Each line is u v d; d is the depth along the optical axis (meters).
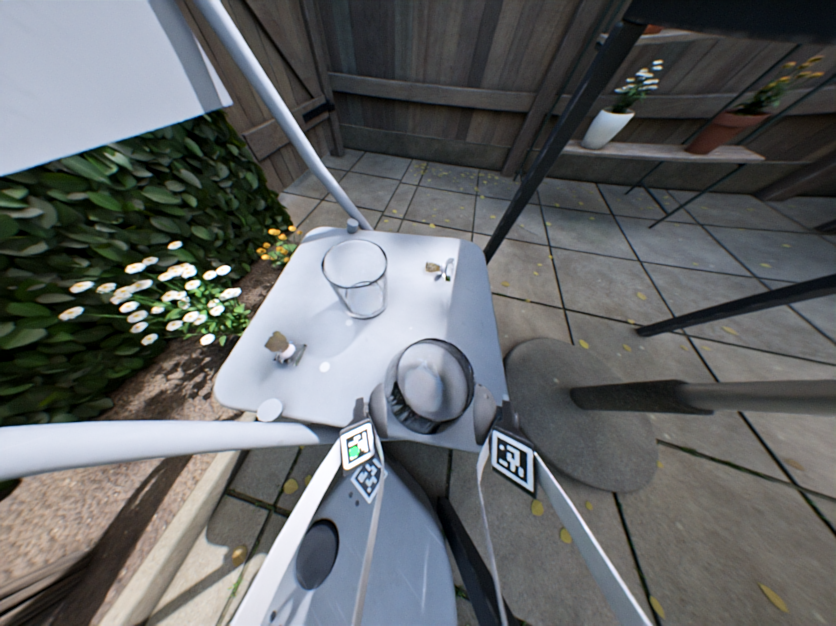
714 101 1.067
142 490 0.491
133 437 0.121
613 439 0.533
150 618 0.416
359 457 0.105
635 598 0.442
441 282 0.310
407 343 0.252
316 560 0.334
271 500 0.494
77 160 0.453
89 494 0.490
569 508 0.066
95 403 0.556
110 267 0.517
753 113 0.807
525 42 1.052
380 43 1.174
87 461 0.111
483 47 1.093
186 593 0.428
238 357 0.237
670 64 1.025
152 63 0.184
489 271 0.938
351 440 0.105
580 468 0.505
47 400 0.487
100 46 0.162
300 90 1.121
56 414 0.515
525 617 0.420
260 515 0.480
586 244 1.065
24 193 0.413
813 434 0.621
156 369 0.637
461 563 0.316
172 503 0.479
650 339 0.764
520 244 1.054
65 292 0.478
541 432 0.541
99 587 0.424
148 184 0.552
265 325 0.261
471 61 1.136
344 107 1.463
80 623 0.407
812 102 1.042
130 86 0.175
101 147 0.474
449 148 1.487
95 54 0.160
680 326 0.677
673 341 0.763
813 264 0.998
